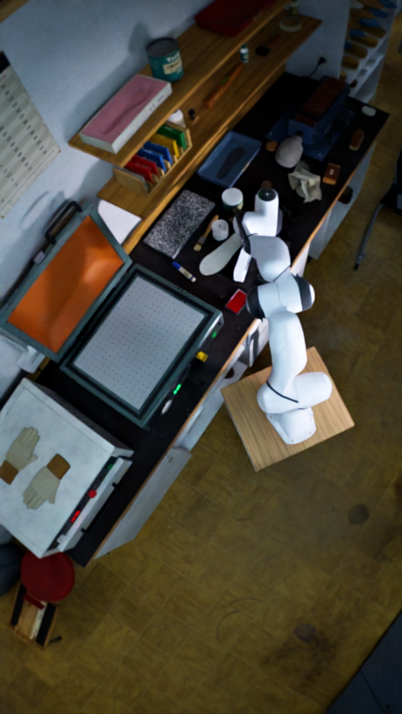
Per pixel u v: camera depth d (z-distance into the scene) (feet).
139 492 5.536
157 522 8.099
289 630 7.266
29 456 4.829
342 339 8.567
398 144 9.630
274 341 4.322
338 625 7.172
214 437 8.390
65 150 4.178
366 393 8.237
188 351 5.372
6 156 3.566
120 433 5.683
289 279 4.355
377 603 7.184
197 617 7.534
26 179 3.957
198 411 6.902
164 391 5.281
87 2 3.132
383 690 5.447
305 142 6.094
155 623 7.586
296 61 6.904
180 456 7.006
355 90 8.253
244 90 5.261
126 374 5.371
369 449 7.961
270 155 6.531
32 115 3.519
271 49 5.451
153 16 3.887
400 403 8.099
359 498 7.753
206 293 6.036
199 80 4.138
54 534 4.596
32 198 4.196
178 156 5.018
